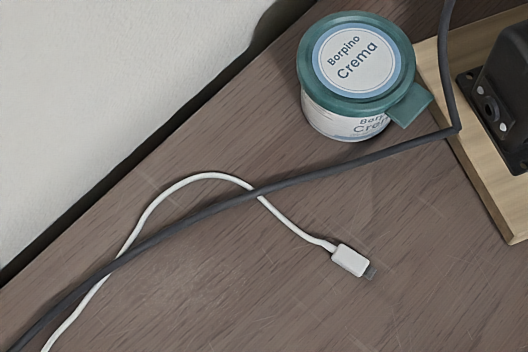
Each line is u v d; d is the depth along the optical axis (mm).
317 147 540
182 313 493
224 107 553
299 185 529
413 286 501
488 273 505
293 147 540
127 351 483
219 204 516
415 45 552
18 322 490
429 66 545
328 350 484
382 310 495
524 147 513
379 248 511
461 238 515
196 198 525
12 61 386
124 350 483
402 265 507
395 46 513
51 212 518
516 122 487
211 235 514
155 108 536
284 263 507
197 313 493
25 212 492
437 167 535
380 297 498
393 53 511
